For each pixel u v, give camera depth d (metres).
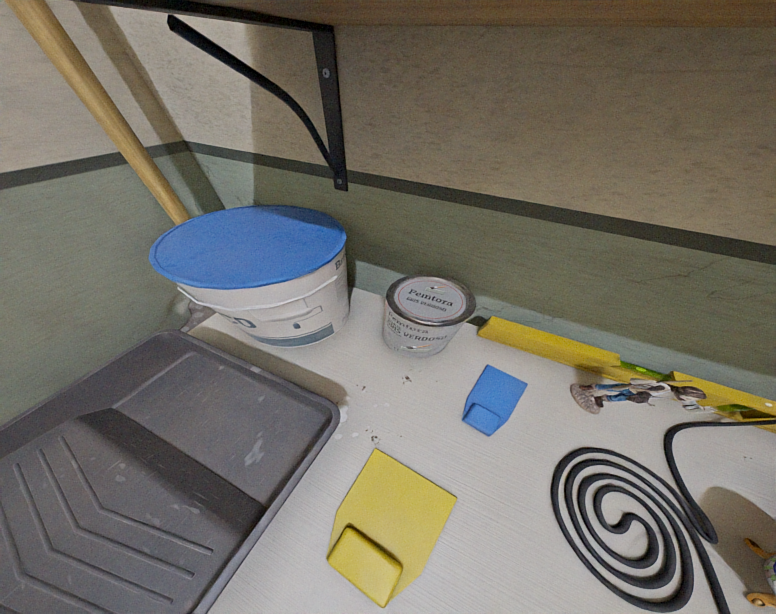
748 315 0.239
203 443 0.266
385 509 0.232
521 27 0.151
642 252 0.230
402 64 0.188
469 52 0.169
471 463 0.263
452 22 0.146
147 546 0.191
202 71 0.257
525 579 0.205
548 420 0.297
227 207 0.457
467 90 0.185
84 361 0.391
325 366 0.340
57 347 0.354
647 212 0.203
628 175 0.189
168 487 0.221
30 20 0.186
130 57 0.278
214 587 0.159
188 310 0.503
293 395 0.283
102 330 0.391
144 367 0.302
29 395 0.354
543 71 0.162
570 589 0.201
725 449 0.280
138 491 0.216
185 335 0.299
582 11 0.103
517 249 0.282
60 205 0.290
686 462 0.270
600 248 0.243
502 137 0.201
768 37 0.123
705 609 0.196
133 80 0.289
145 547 0.190
